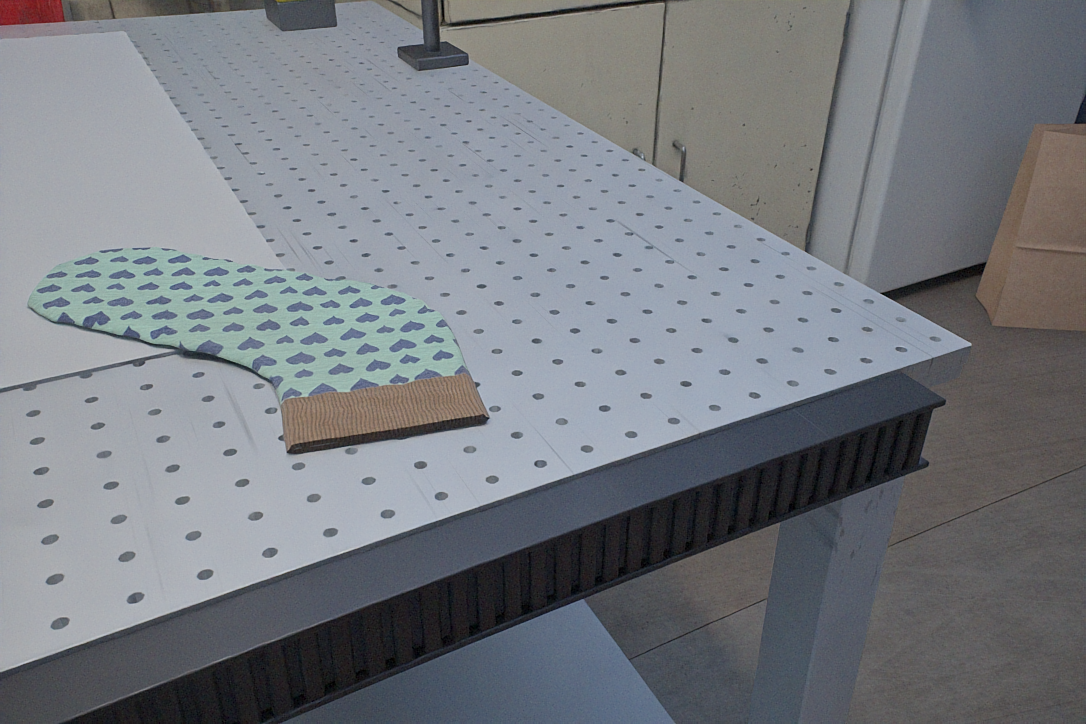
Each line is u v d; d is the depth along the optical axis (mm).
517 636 1060
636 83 1754
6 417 473
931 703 1283
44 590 376
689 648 1350
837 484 489
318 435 449
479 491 425
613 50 1698
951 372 542
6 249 625
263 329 530
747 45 1837
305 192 722
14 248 626
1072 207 1993
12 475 435
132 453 448
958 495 1641
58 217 669
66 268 588
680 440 460
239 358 509
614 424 469
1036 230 2029
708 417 474
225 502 418
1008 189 2206
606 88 1728
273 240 652
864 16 1948
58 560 390
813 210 2201
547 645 1049
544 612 424
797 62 1916
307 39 1112
